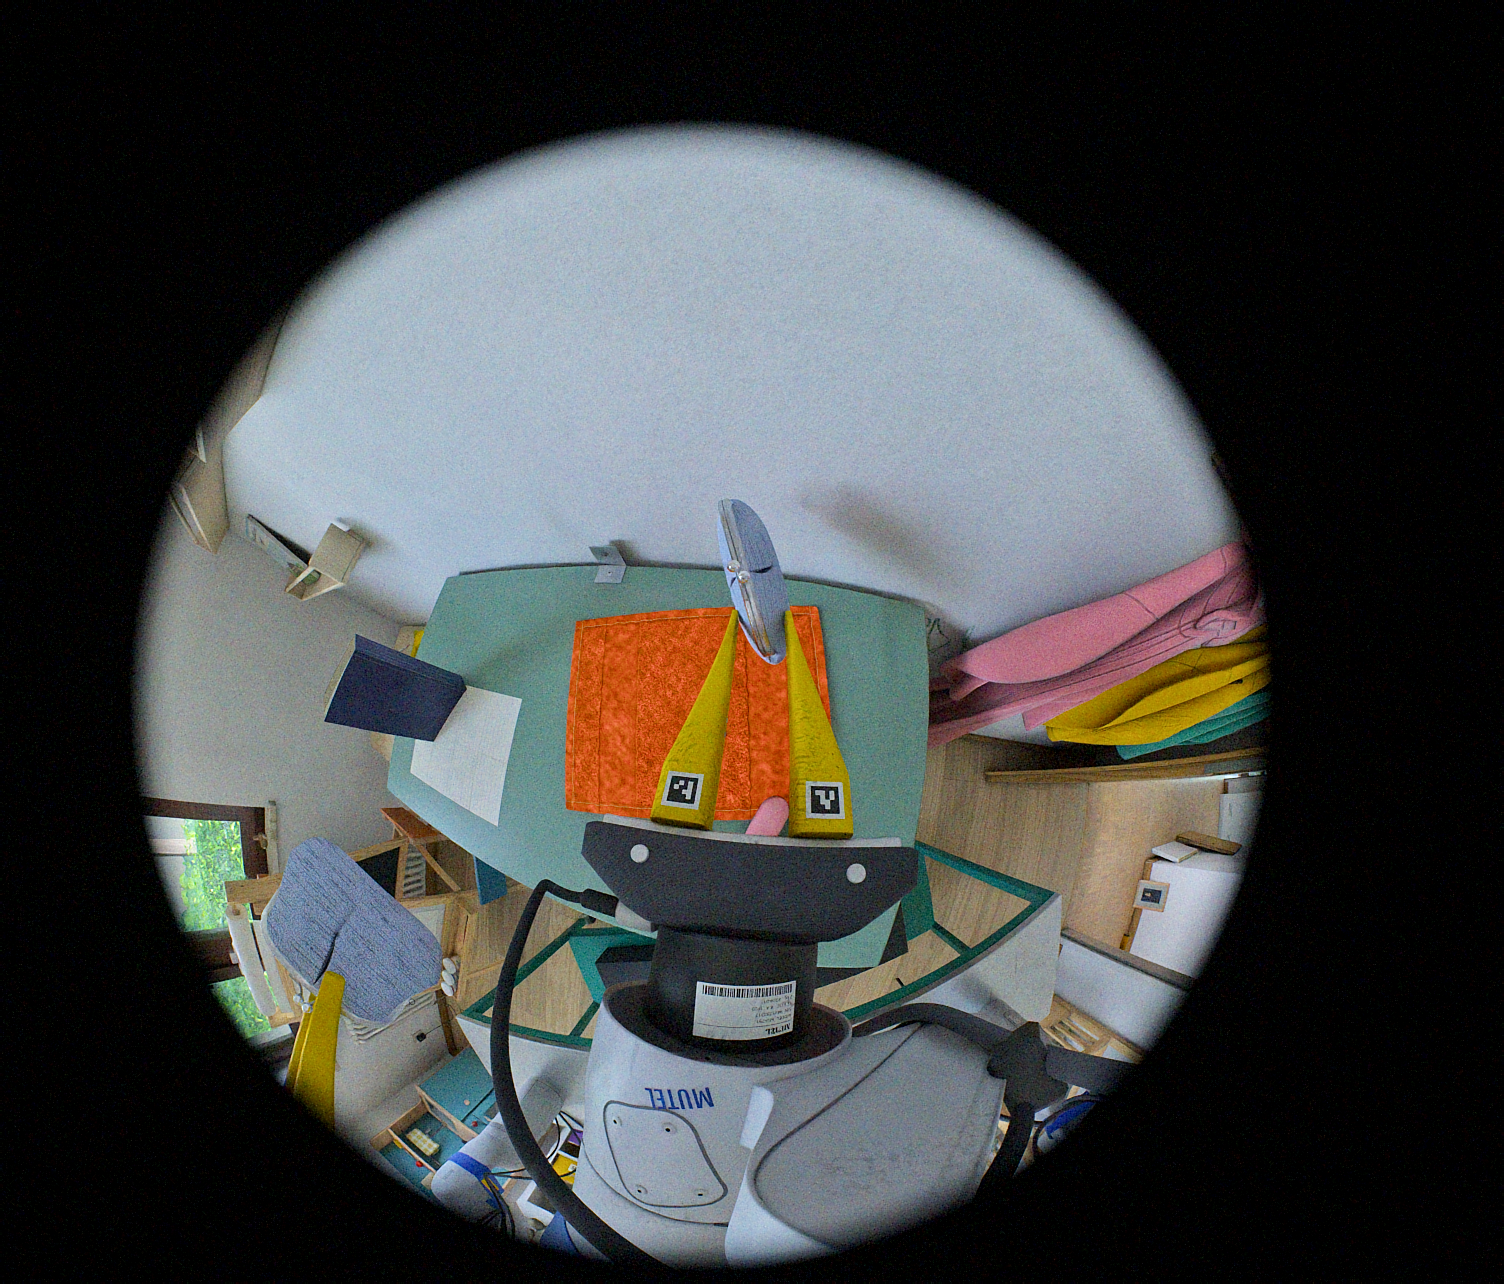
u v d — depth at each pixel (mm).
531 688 331
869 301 55
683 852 77
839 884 65
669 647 313
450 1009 857
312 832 466
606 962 649
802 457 178
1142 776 206
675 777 101
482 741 326
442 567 418
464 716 339
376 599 622
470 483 225
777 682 289
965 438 108
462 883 1066
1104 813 642
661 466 213
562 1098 211
